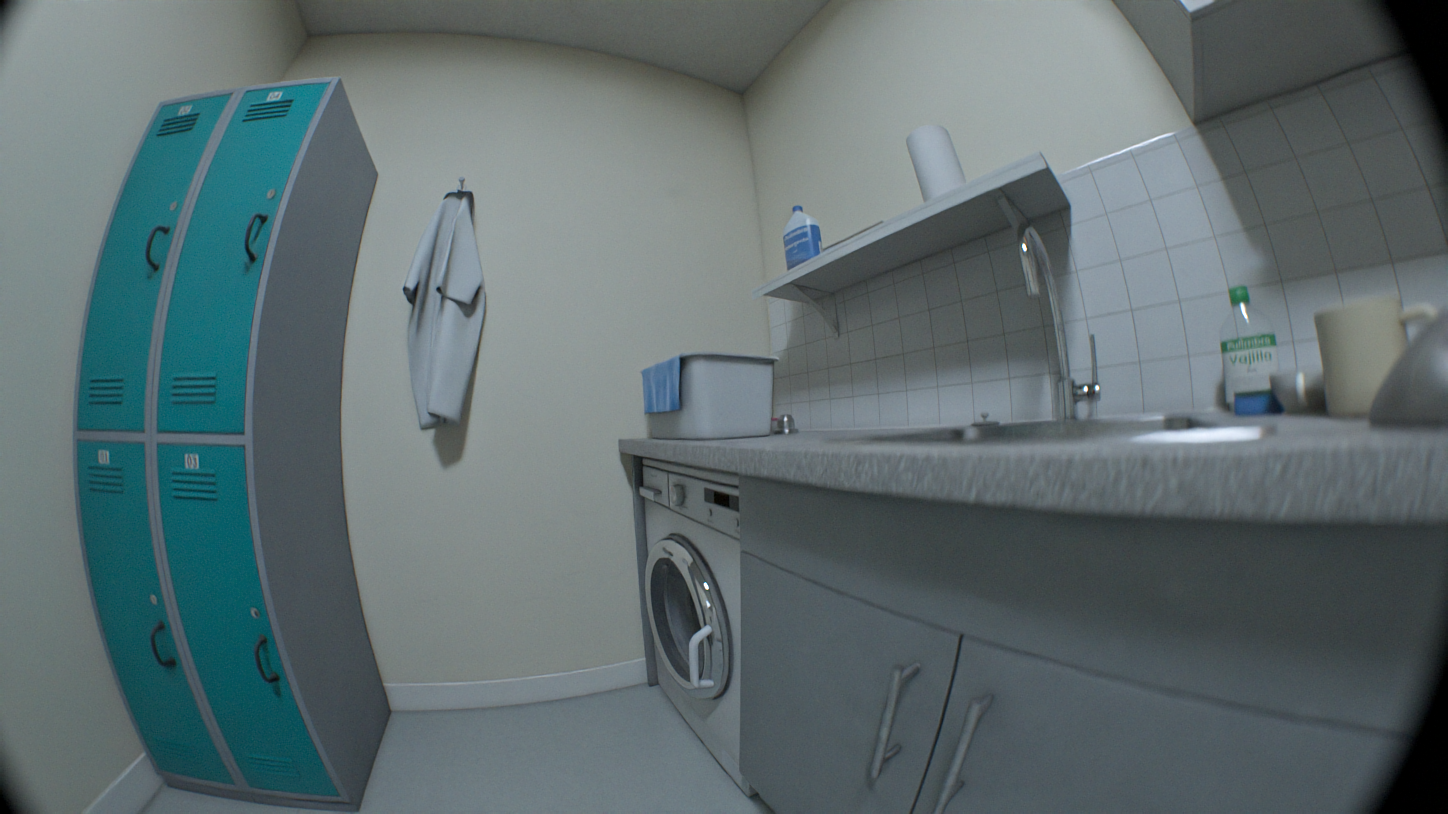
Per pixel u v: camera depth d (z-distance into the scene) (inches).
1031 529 9.08
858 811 12.68
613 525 47.05
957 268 30.69
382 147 34.96
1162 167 11.75
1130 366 16.76
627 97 52.05
